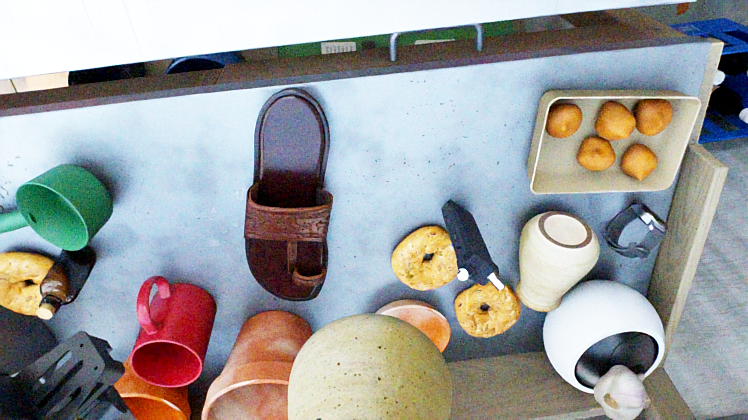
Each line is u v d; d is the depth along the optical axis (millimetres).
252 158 574
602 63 554
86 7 475
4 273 590
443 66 545
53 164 554
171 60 1111
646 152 589
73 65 503
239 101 537
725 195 1235
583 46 565
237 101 537
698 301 962
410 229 649
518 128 586
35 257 601
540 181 605
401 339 269
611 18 706
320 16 502
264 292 682
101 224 544
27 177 559
